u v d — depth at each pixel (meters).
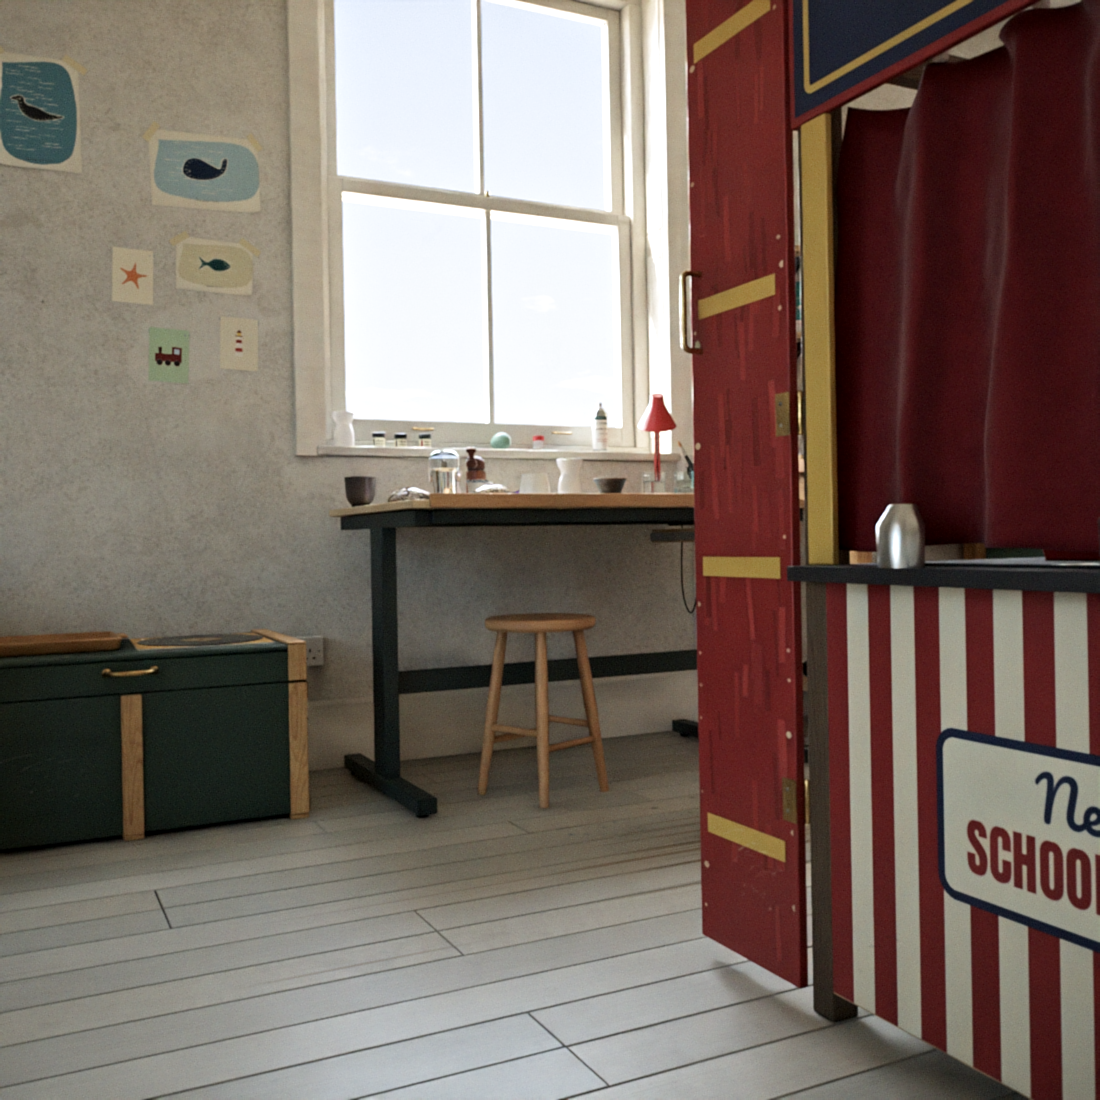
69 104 2.915
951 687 1.278
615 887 2.063
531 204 3.676
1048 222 1.206
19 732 2.360
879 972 1.393
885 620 1.372
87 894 2.080
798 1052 1.392
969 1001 1.262
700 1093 1.294
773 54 1.527
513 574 3.486
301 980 1.650
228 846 2.397
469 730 3.391
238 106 3.113
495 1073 1.351
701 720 1.717
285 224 3.170
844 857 1.448
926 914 1.319
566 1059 1.384
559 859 2.251
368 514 2.912
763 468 1.564
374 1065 1.378
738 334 1.612
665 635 3.738
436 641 3.368
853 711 1.428
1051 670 1.154
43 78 2.887
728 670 1.649
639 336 3.845
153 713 2.481
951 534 1.336
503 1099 1.288
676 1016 1.502
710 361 1.677
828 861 1.478
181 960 1.739
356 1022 1.502
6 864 2.289
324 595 3.214
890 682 1.366
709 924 1.707
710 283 1.674
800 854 1.513
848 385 1.476
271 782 2.598
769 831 1.566
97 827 2.428
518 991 1.596
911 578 1.251
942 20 1.257
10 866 2.274
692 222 1.715
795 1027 1.463
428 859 2.268
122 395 2.971
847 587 1.434
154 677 2.483
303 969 1.693
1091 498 1.168
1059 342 1.196
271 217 3.152
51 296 2.894
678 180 3.746
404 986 1.622
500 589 3.465
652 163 3.814
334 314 3.374
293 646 2.616
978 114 1.332
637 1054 1.395
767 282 1.546
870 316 1.468
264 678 2.592
